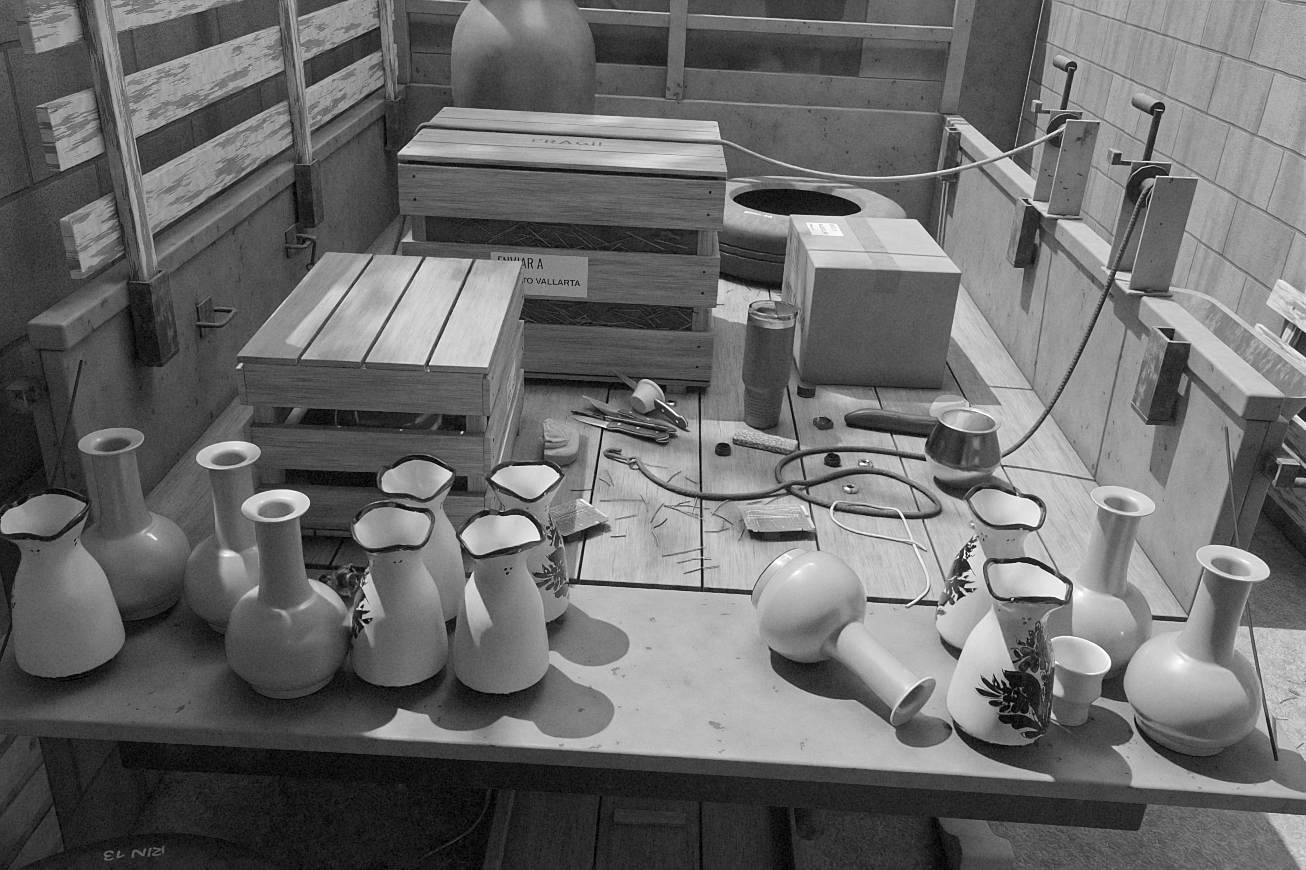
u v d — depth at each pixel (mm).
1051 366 2333
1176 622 1677
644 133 2417
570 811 2239
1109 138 5164
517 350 2012
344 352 1638
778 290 2963
